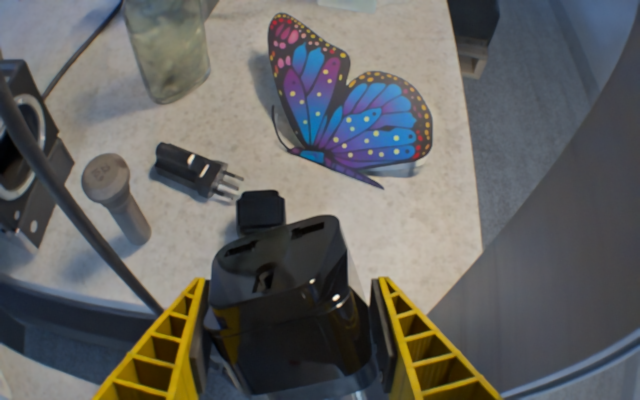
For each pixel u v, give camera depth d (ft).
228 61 1.547
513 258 0.586
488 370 0.616
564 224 0.454
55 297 1.342
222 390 3.541
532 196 0.543
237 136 1.406
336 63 1.380
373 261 1.243
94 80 1.500
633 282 0.305
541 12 5.997
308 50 1.397
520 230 0.572
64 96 1.466
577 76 5.409
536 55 5.503
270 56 1.403
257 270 0.396
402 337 0.364
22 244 1.115
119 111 1.437
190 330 0.365
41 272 1.167
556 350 0.430
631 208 0.323
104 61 1.543
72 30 1.633
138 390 0.295
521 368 0.509
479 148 4.741
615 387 3.505
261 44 1.590
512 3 6.006
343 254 0.417
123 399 0.305
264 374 0.371
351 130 1.349
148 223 1.216
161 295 1.170
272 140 1.404
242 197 1.178
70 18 1.674
